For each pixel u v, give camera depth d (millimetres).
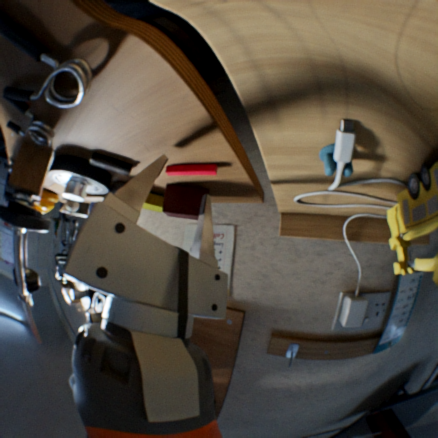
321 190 154
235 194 279
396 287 173
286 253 313
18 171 71
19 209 95
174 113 100
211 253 165
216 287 132
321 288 267
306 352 233
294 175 136
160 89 76
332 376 189
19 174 76
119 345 52
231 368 292
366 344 166
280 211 274
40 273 1781
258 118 77
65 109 66
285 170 131
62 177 169
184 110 97
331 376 190
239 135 414
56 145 118
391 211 103
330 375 193
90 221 66
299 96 54
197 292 113
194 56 457
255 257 341
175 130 122
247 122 410
